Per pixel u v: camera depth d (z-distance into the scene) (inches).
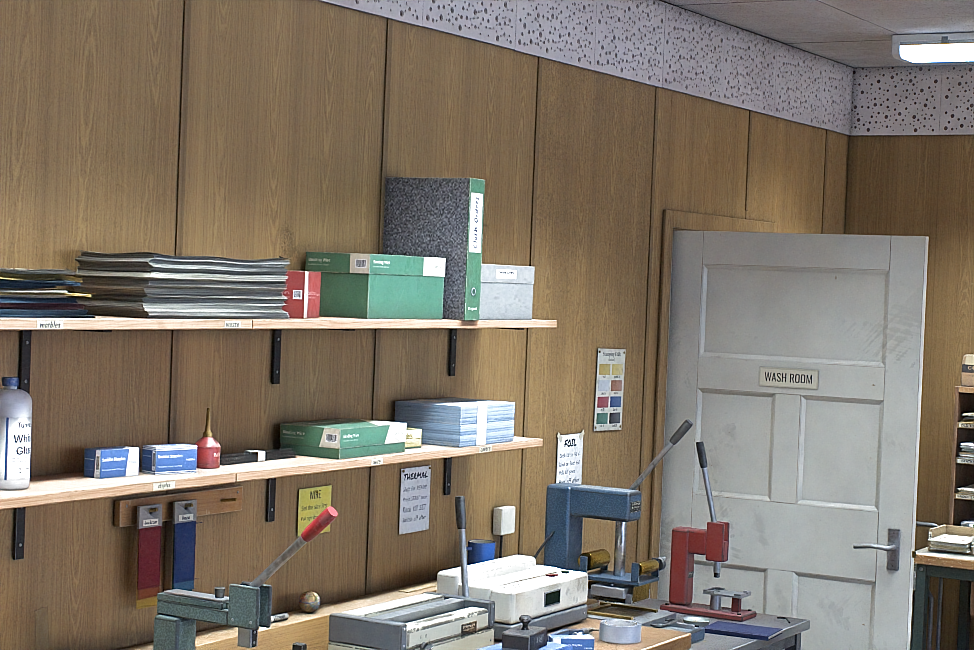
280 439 178.38
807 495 245.44
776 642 225.61
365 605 186.20
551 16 221.90
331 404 187.52
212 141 169.51
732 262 250.09
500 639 189.83
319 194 184.10
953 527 288.19
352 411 190.77
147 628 164.90
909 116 307.00
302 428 177.06
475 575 195.45
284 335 180.23
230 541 174.48
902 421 238.79
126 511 160.45
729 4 247.96
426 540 204.17
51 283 141.80
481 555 207.07
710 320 252.09
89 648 158.57
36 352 151.53
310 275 170.23
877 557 240.41
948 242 304.09
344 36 186.51
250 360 175.82
